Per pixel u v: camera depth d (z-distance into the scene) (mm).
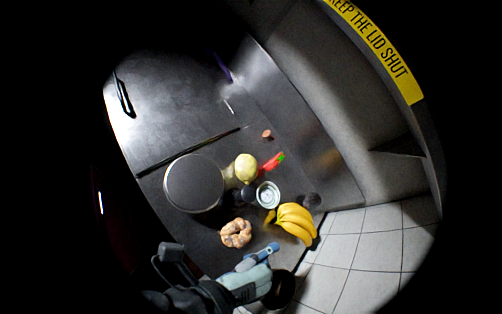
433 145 164
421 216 310
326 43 362
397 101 274
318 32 355
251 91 611
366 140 440
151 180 300
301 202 575
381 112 368
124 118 284
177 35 767
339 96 430
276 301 309
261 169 516
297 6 335
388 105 345
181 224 309
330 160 538
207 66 538
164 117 357
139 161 286
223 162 439
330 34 339
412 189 391
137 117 308
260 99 604
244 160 410
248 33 467
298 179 613
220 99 503
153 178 305
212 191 320
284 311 334
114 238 392
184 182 289
